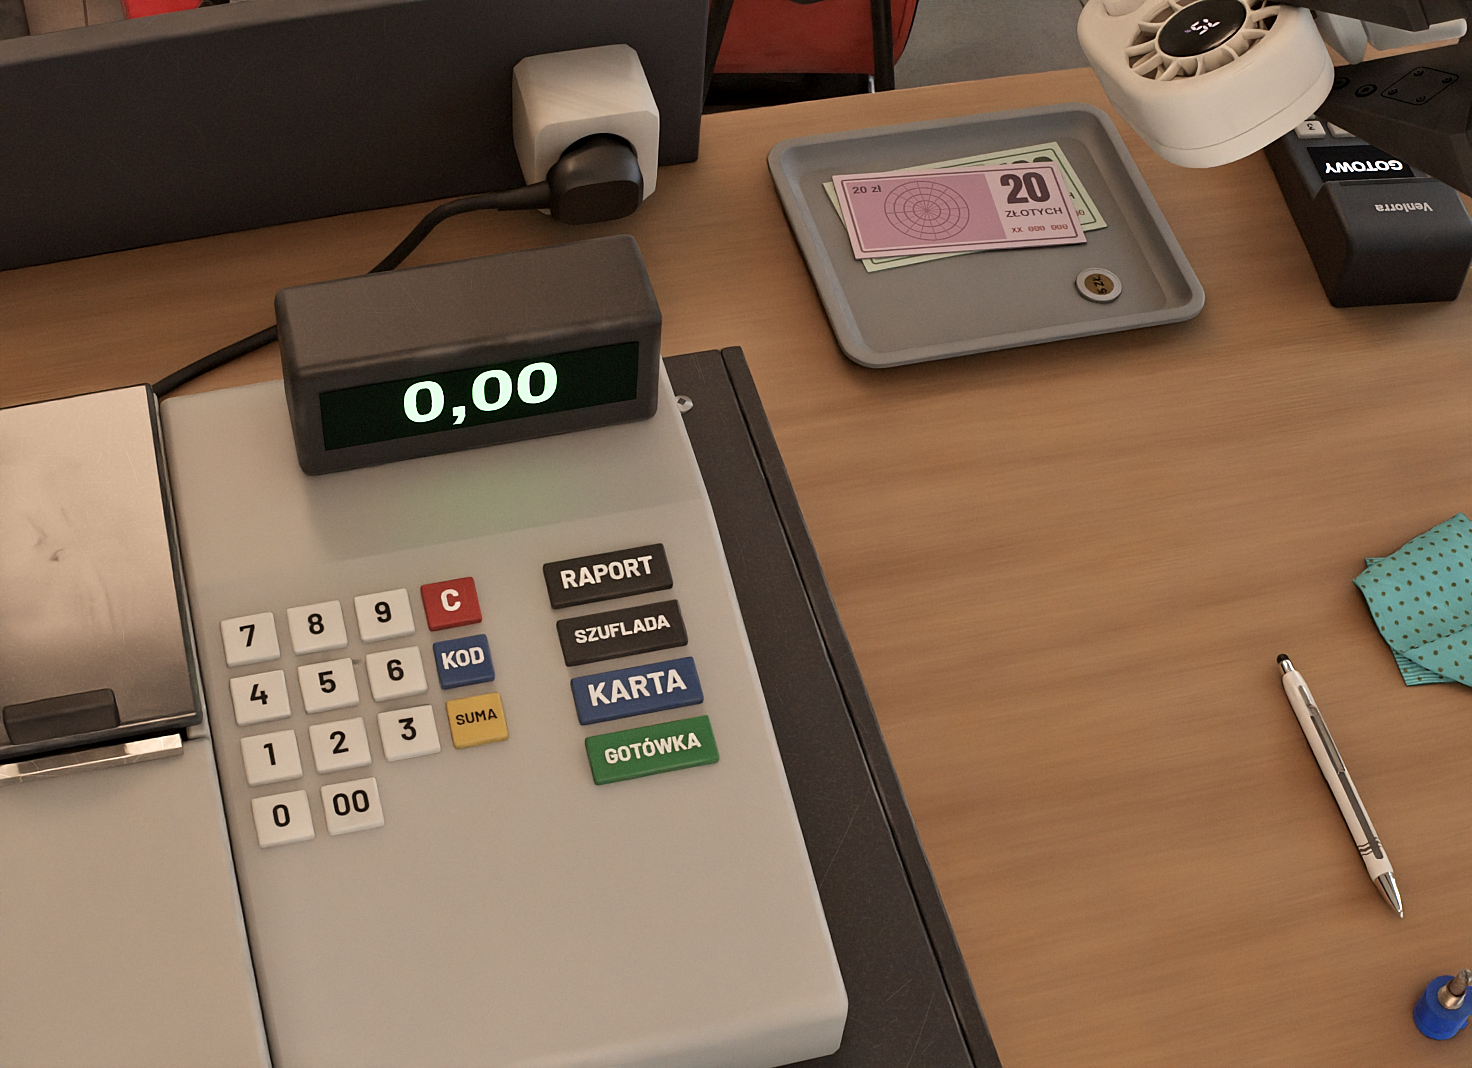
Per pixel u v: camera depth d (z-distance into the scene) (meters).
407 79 1.172
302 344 0.855
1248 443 1.175
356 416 0.871
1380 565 1.114
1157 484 1.154
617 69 1.179
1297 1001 0.983
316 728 0.837
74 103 1.123
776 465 1.010
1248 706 1.076
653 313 0.876
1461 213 1.222
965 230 1.246
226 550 0.871
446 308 0.870
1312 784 1.052
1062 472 1.155
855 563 1.113
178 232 1.210
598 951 0.815
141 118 1.143
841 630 0.959
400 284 0.876
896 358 1.173
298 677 0.848
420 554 0.876
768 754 0.856
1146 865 1.021
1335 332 1.227
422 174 1.226
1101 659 1.088
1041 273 1.233
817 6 2.278
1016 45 2.817
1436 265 1.223
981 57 2.799
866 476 1.146
